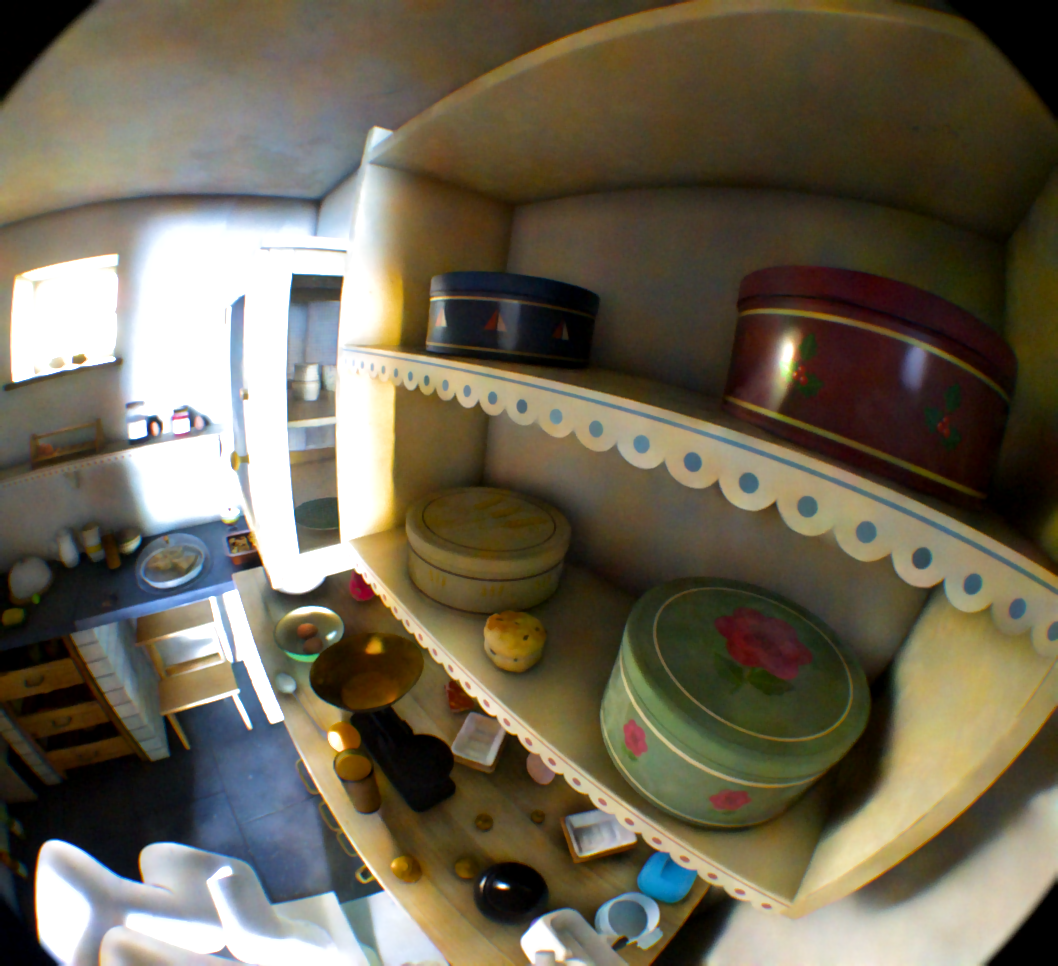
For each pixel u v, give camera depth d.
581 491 0.586
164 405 1.132
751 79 0.140
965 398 0.106
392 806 0.573
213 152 0.619
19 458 0.662
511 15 0.307
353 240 0.423
